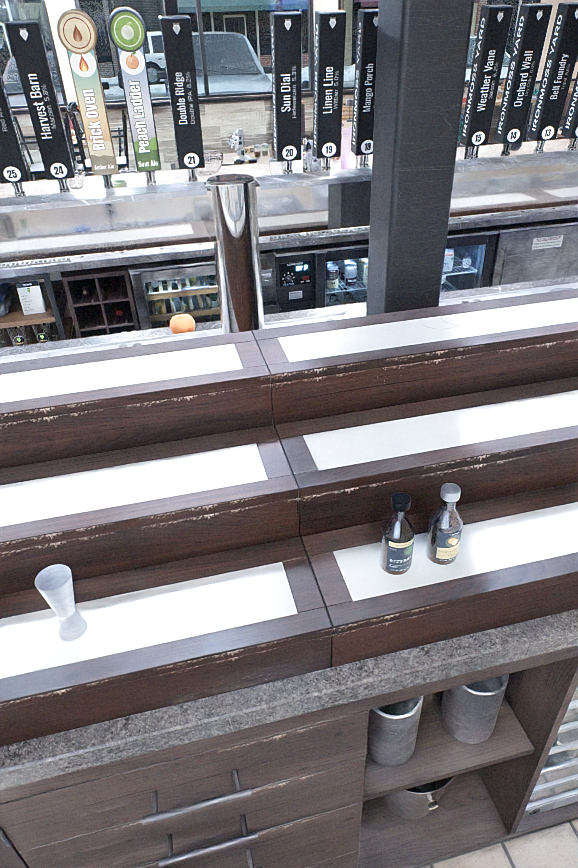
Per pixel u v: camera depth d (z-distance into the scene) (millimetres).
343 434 1007
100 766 858
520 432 996
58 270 2694
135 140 1277
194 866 1112
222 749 910
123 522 849
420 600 838
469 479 976
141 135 1274
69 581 755
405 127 1077
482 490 998
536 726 1262
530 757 1310
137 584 878
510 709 1358
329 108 1323
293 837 1145
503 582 860
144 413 968
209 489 898
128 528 857
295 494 898
